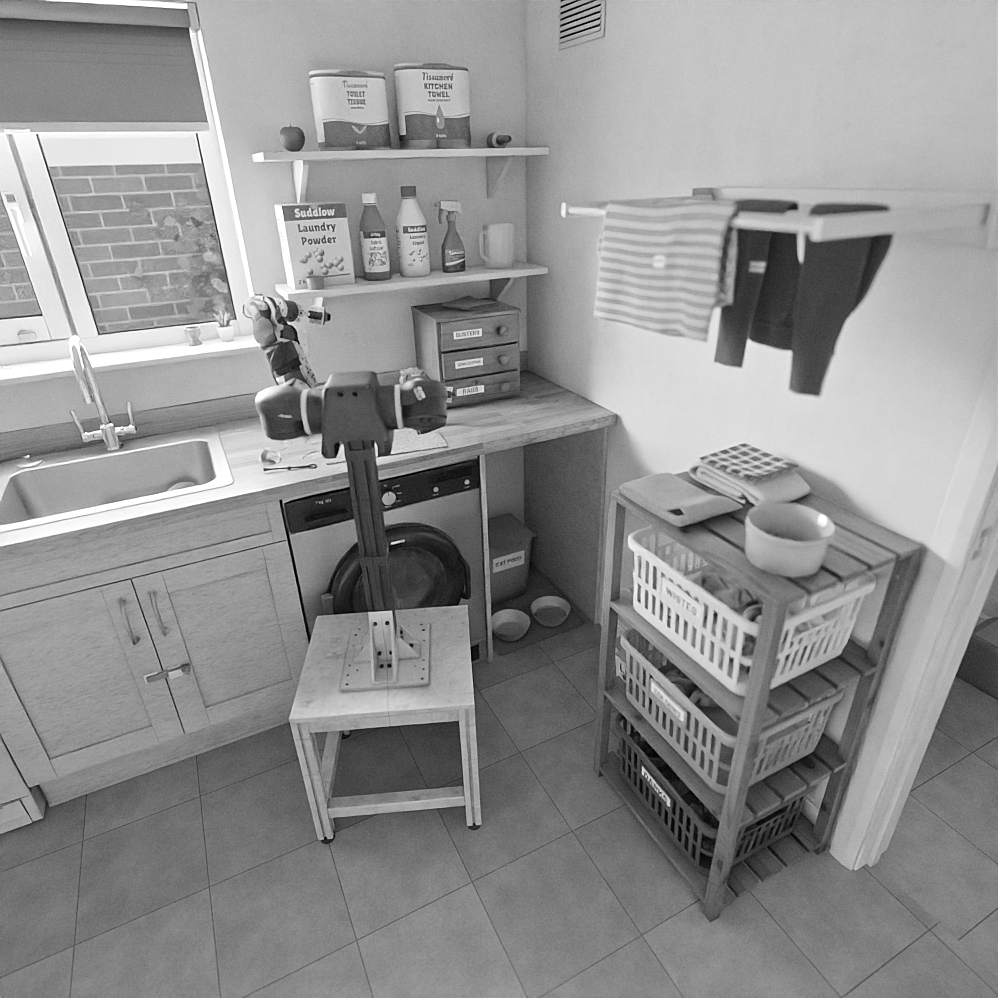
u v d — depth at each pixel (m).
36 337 1.965
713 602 1.293
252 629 1.892
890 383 1.279
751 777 1.459
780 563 1.172
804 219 0.973
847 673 1.377
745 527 1.347
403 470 1.853
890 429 1.301
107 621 1.690
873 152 1.206
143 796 1.911
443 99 1.933
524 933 1.540
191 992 1.448
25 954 1.529
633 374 2.009
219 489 1.696
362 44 1.919
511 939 1.529
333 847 1.750
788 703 1.306
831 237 0.875
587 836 1.759
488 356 2.185
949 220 0.971
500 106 2.168
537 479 2.723
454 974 1.466
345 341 2.249
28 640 1.619
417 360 2.341
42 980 1.478
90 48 1.689
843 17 1.199
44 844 1.782
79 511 1.600
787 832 1.681
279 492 1.711
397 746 2.051
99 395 1.888
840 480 1.431
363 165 2.051
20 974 1.491
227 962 1.502
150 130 1.804
